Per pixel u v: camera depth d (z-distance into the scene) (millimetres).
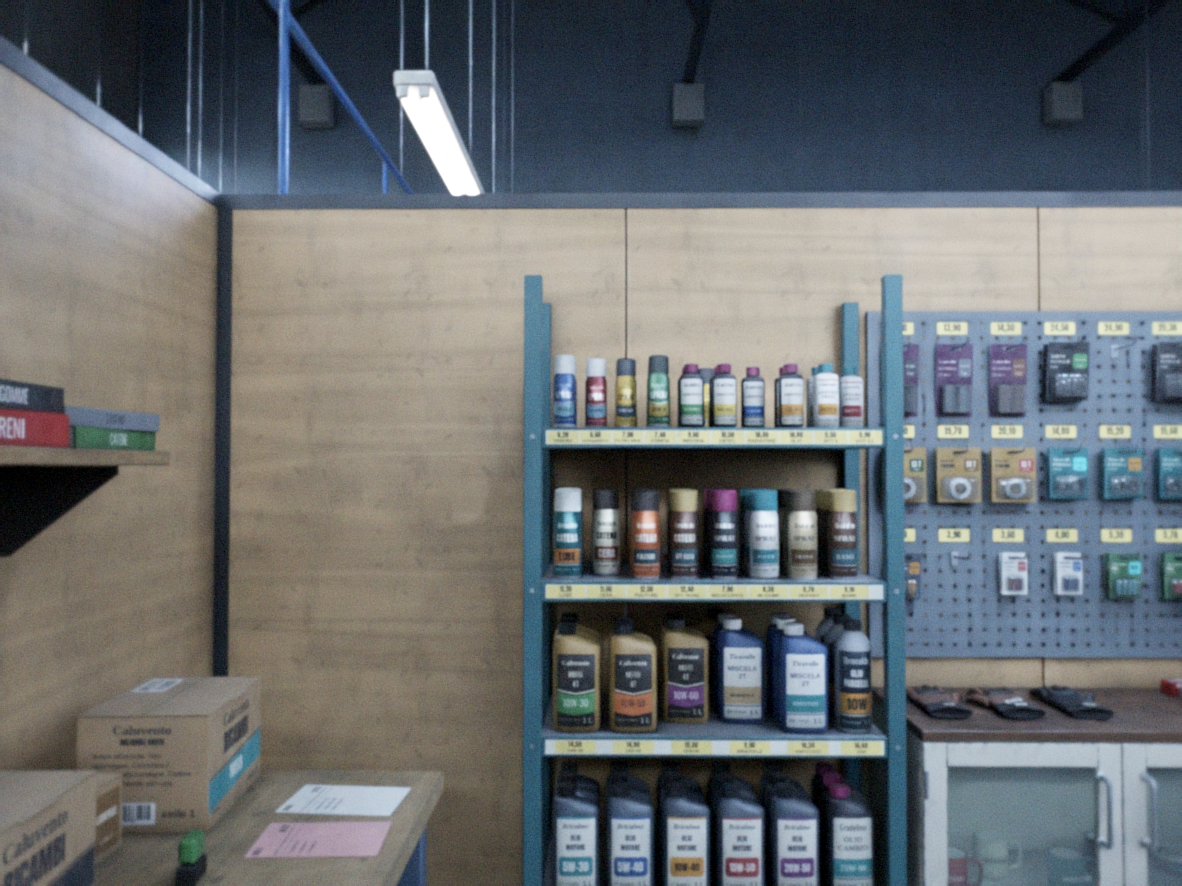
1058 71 10444
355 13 10550
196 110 10542
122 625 2062
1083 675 2516
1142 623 2501
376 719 2534
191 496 2408
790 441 2130
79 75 9377
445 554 2543
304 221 2570
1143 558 2506
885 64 10468
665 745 2116
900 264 2549
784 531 2252
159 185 2233
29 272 1726
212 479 2538
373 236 2567
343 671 2538
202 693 1800
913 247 2550
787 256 2553
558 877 2141
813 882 2135
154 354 2209
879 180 10436
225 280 2566
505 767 2527
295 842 1598
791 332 2547
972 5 10474
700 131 10472
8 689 1665
